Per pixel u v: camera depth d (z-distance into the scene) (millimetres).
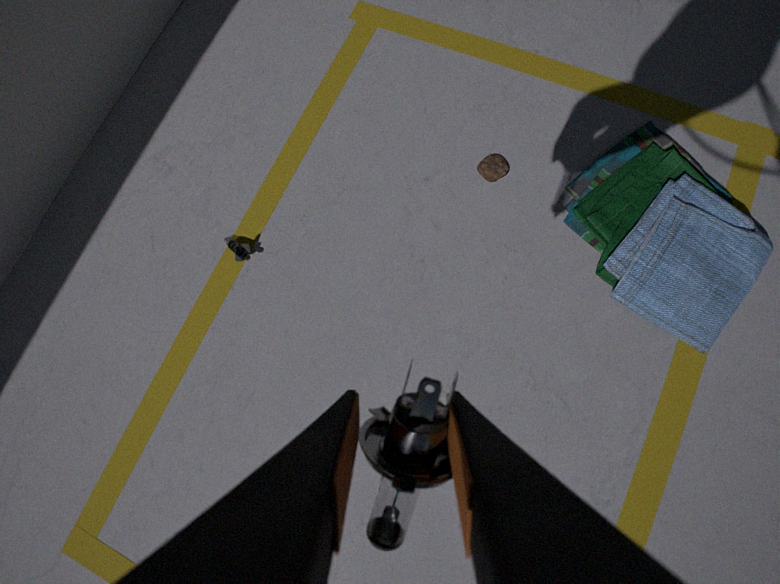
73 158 601
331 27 614
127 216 581
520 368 485
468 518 122
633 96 542
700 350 456
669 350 473
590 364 478
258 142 584
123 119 618
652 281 469
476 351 494
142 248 568
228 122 597
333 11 620
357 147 567
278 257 545
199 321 537
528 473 121
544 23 580
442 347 499
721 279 463
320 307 525
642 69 550
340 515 129
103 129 618
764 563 419
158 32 641
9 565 496
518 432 471
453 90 571
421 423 162
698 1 564
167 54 635
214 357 525
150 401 521
